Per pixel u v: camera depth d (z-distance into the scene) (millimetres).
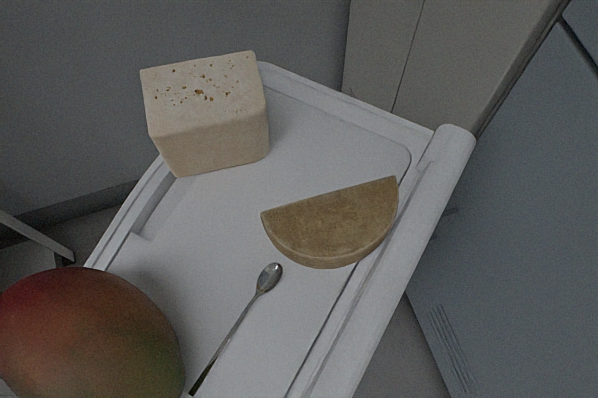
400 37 508
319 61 749
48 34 547
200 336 295
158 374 227
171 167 314
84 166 809
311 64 750
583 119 290
